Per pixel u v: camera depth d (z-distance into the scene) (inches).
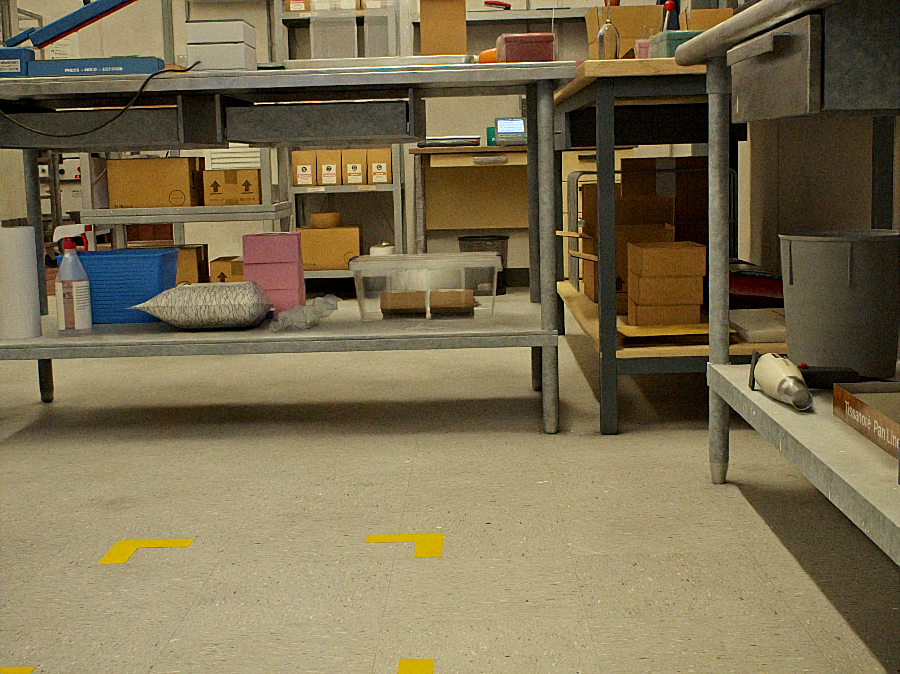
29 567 88.08
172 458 119.87
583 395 145.47
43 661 71.11
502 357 174.93
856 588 79.11
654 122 152.73
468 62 121.32
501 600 78.80
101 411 144.20
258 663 69.94
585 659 69.19
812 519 94.14
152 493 107.17
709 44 88.98
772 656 68.86
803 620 73.99
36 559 89.85
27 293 129.07
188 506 102.74
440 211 264.57
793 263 95.09
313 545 91.27
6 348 125.36
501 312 139.50
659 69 118.67
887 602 76.53
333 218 253.98
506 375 160.34
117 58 131.22
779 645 70.36
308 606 78.72
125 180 190.60
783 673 66.58
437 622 75.36
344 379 160.84
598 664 68.46
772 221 178.44
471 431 127.96
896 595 77.68
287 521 97.60
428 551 89.02
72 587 83.59
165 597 81.13
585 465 112.55
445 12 141.00
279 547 91.03
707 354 123.27
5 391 159.20
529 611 76.75
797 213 164.60
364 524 96.19
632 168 175.99
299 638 73.45
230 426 133.83
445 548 89.67
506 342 124.29
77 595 81.99
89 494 107.44
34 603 80.71
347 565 86.52
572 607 77.22
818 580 80.78
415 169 246.34
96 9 130.27
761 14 72.93
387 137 142.06
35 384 163.79
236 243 269.65
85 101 148.86
